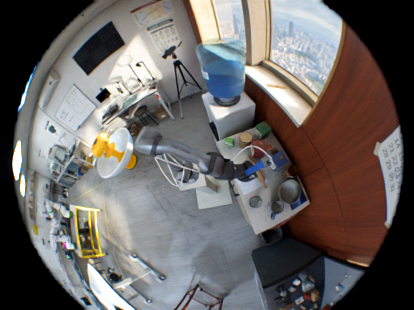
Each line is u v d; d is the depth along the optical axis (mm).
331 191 367
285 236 970
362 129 139
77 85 933
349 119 189
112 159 1766
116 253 1330
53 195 1837
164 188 1669
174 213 1498
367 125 110
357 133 168
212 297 863
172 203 1559
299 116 499
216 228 1325
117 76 1345
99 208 1782
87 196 2005
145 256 1281
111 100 1678
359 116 137
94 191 1994
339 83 164
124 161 1422
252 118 883
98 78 1145
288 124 599
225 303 771
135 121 2196
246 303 705
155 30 927
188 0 465
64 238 557
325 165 393
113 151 1448
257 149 655
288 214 562
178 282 1046
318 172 457
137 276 839
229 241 1226
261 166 437
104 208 1754
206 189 1061
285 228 1063
